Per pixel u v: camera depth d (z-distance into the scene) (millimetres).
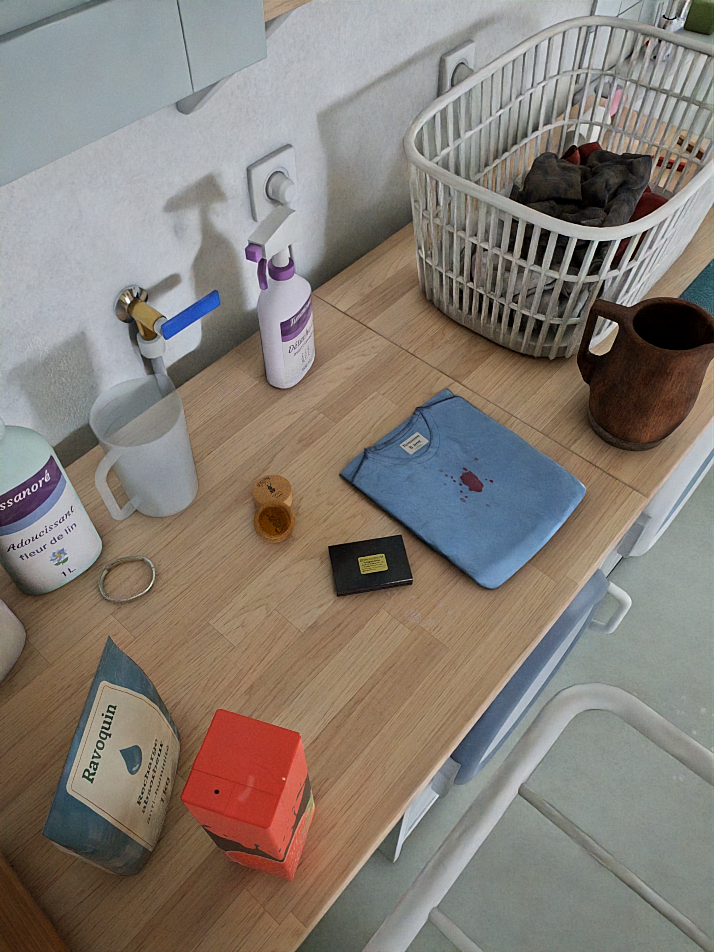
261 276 888
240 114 931
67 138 450
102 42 434
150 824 668
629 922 1450
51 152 447
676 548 1951
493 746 1371
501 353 1097
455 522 908
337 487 952
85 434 1030
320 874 692
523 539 895
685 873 1502
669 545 1956
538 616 848
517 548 885
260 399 1040
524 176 1323
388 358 1089
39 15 407
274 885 686
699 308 894
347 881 701
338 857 701
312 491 948
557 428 1013
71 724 772
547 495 929
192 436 1000
